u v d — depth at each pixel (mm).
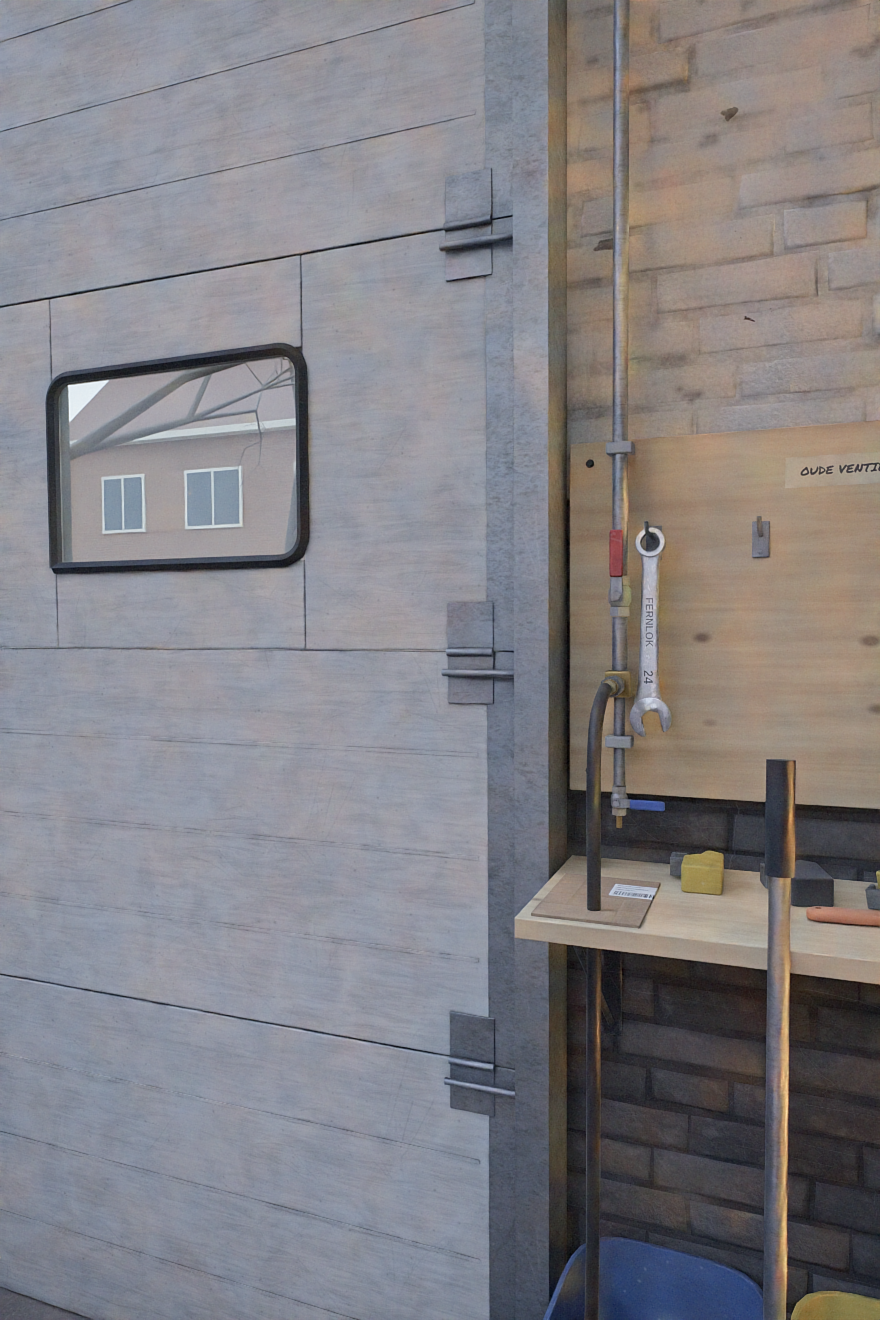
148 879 1534
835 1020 1207
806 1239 1233
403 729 1348
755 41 1191
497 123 1254
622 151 1190
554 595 1243
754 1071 1248
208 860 1487
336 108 1344
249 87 1397
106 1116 1591
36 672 1605
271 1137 1466
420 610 1330
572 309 1295
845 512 1158
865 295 1158
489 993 1314
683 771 1246
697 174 1226
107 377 1515
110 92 1493
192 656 1482
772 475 1188
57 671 1588
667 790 1255
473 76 1265
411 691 1341
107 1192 1597
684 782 1246
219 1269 1515
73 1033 1610
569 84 1282
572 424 1301
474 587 1298
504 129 1250
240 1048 1480
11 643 1624
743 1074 1256
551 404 1216
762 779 1209
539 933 1038
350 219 1344
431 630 1325
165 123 1456
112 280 1508
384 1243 1398
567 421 1306
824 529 1168
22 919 1643
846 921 1012
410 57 1298
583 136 1277
